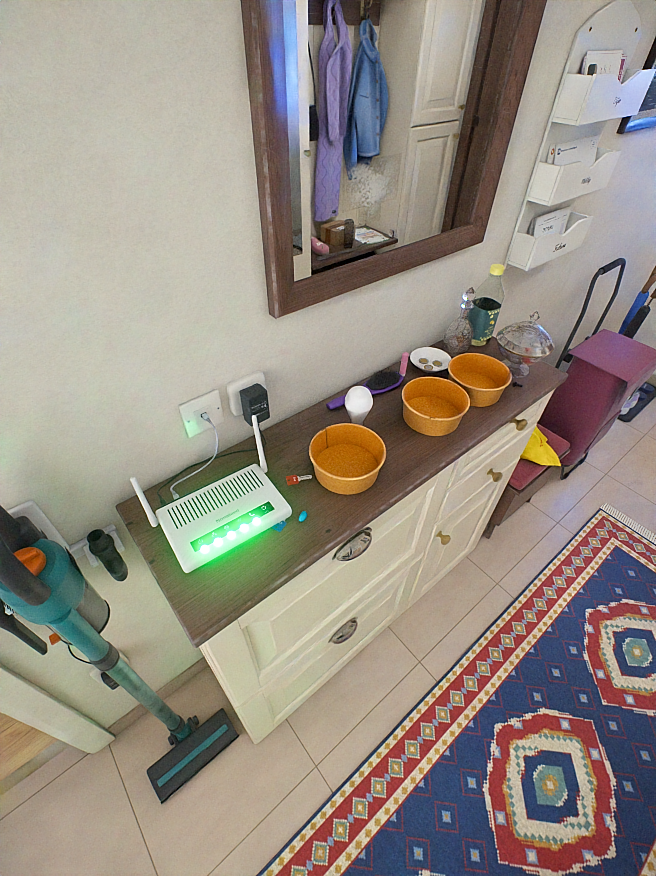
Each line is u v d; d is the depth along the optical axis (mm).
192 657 1362
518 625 1567
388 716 1361
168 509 748
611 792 1232
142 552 721
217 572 698
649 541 1832
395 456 890
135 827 1165
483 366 1075
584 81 906
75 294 561
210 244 640
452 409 988
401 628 1559
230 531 718
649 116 1269
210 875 1103
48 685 978
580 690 1418
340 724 1344
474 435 940
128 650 1107
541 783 1243
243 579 690
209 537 709
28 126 444
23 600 593
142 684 950
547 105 958
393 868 1118
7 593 613
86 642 729
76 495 737
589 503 1981
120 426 716
